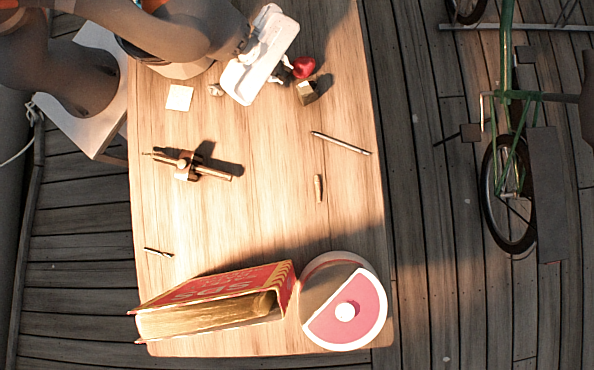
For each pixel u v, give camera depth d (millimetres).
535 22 1705
